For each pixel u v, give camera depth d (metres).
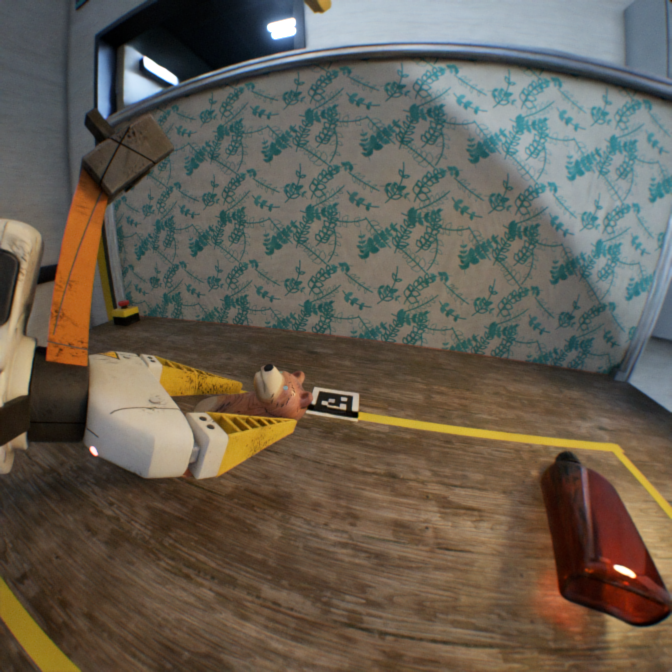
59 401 0.109
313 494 0.261
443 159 0.441
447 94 0.374
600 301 0.387
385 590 0.161
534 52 0.242
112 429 0.112
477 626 0.117
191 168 0.657
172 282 0.833
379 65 0.397
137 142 0.097
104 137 0.093
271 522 0.232
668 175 0.207
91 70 0.770
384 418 0.375
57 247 1.090
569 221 0.368
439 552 0.182
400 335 0.636
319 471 0.291
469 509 0.215
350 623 0.141
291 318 0.732
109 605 0.147
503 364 0.518
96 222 0.105
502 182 0.407
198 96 0.560
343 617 0.146
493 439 0.304
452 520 0.209
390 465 0.290
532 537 0.167
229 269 0.742
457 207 0.471
